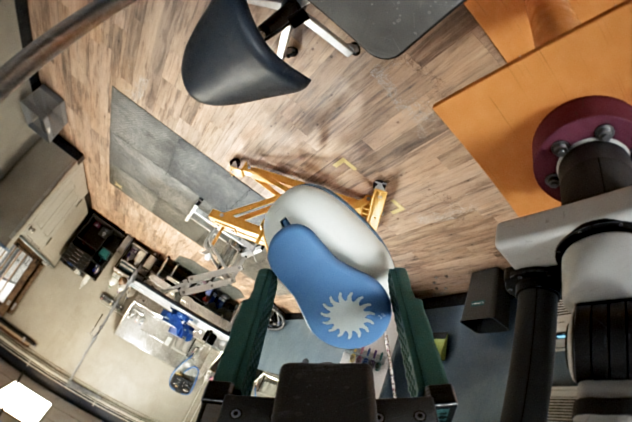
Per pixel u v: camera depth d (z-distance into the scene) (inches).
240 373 5.60
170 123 83.84
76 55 75.07
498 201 62.52
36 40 9.02
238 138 78.29
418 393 5.17
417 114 54.83
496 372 70.97
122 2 11.48
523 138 17.73
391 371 84.80
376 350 88.14
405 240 85.40
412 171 65.65
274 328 185.01
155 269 209.49
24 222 105.22
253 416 4.38
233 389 5.21
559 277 14.17
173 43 61.44
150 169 109.04
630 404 7.58
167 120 83.28
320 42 50.87
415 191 69.80
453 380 79.35
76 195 147.47
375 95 55.11
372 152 65.83
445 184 64.83
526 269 14.98
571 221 12.21
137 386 179.95
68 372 160.74
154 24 58.93
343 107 59.74
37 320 160.05
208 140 83.49
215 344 189.27
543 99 15.43
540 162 16.44
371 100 56.23
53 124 97.95
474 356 78.97
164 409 183.52
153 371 188.26
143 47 65.02
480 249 76.41
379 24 16.28
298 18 29.96
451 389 5.00
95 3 10.55
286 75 31.85
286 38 47.19
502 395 65.87
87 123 102.32
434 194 68.26
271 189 82.14
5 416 88.71
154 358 191.30
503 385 67.31
